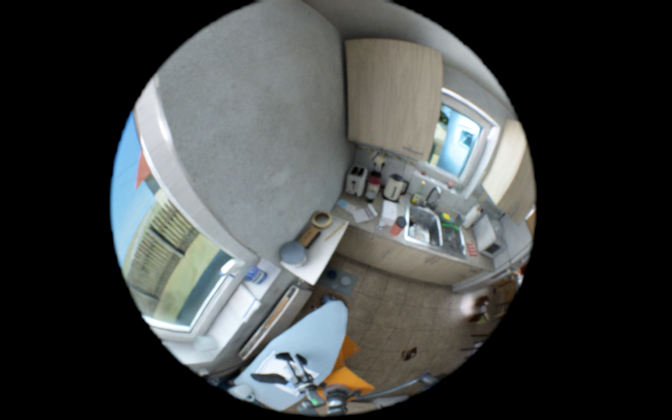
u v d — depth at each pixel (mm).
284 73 169
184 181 153
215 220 281
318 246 532
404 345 388
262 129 224
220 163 166
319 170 556
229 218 222
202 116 86
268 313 479
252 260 484
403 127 443
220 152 156
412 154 513
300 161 409
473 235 474
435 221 740
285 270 550
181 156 82
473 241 424
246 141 202
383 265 1070
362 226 777
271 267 517
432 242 680
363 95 425
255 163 250
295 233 540
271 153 283
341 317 375
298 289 589
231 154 182
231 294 366
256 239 325
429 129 355
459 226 572
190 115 63
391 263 964
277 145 290
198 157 116
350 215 853
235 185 218
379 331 652
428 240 748
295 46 113
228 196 208
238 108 142
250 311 322
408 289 955
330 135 530
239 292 382
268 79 150
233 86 100
